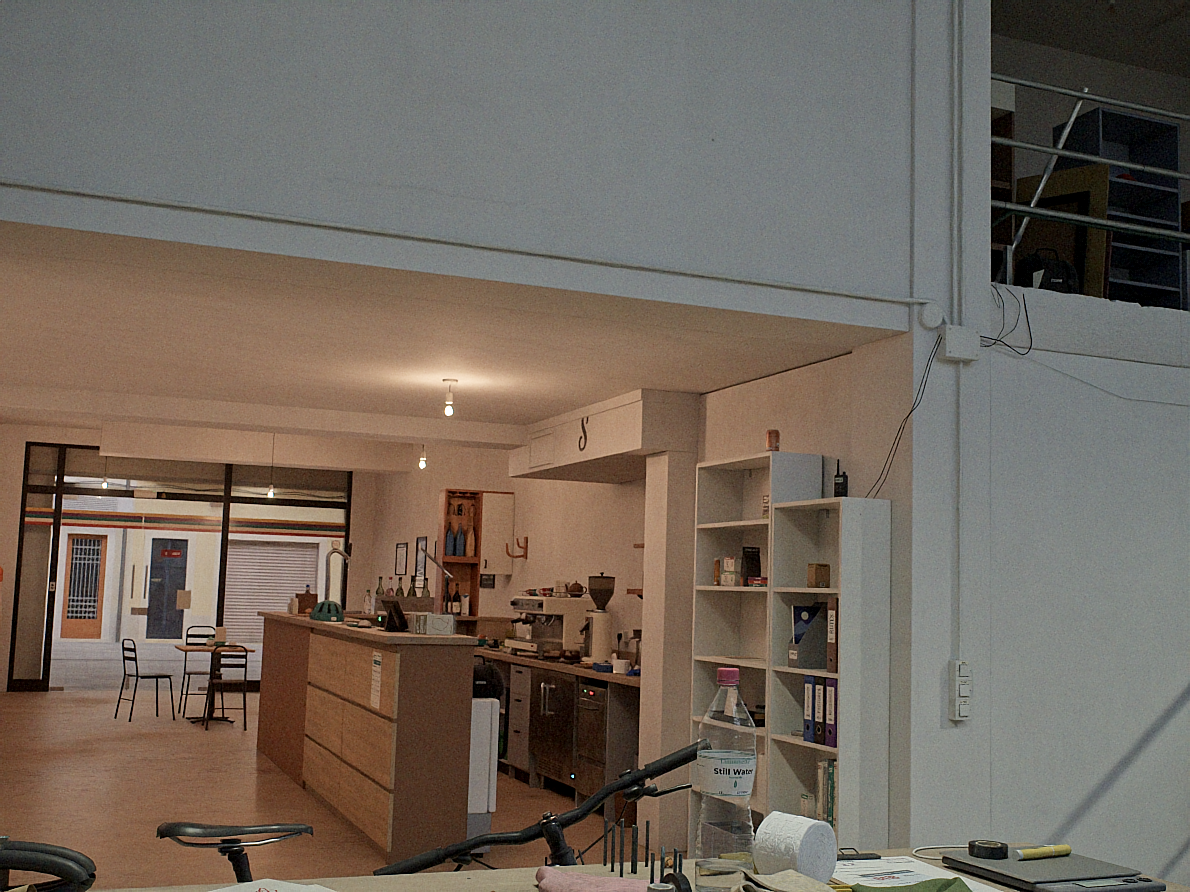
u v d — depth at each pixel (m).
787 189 5.459
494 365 6.818
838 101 5.592
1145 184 7.549
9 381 7.940
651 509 7.637
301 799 8.661
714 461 6.709
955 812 5.479
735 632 6.885
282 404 8.585
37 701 14.711
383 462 15.694
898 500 5.621
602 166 5.148
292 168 4.686
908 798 5.415
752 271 5.363
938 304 5.624
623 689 8.286
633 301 5.213
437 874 1.963
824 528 6.141
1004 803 5.612
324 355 6.680
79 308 5.695
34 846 1.678
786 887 1.814
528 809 8.551
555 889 1.806
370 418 8.879
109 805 8.205
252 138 4.641
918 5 5.757
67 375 7.627
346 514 17.510
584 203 5.105
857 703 5.519
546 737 9.157
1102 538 5.934
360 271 4.857
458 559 11.817
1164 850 5.918
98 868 6.433
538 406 8.296
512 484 12.182
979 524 5.648
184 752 10.807
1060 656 5.790
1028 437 5.824
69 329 6.191
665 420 7.490
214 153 4.587
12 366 7.358
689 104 5.318
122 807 8.149
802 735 5.904
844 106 5.601
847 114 5.604
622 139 5.190
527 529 11.698
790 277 5.429
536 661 9.387
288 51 4.716
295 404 8.565
